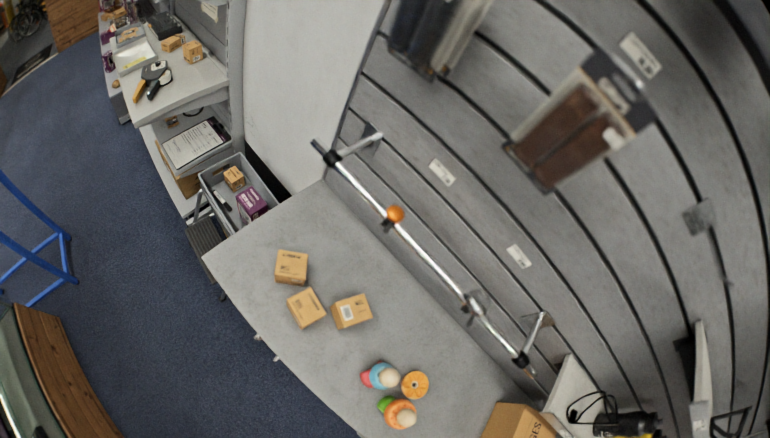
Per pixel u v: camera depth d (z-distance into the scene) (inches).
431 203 22.53
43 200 36.19
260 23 24.44
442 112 16.79
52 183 39.17
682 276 9.26
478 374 28.16
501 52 12.08
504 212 17.93
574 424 15.91
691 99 5.40
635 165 9.64
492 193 18.15
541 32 9.50
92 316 35.56
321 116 27.69
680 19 3.61
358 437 47.06
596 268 14.43
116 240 45.02
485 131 15.49
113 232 45.28
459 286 18.94
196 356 43.45
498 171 16.49
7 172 28.06
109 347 35.04
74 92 50.73
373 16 16.33
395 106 19.07
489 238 20.22
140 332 40.09
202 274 51.28
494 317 25.02
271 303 24.43
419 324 28.72
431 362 27.13
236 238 25.86
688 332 9.77
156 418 33.36
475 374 28.05
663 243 9.87
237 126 42.36
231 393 42.89
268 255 26.38
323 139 29.91
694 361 7.94
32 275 28.60
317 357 23.66
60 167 41.85
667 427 12.02
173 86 28.63
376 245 31.26
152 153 52.06
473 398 26.55
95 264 40.31
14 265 22.90
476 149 16.72
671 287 10.14
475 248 21.87
